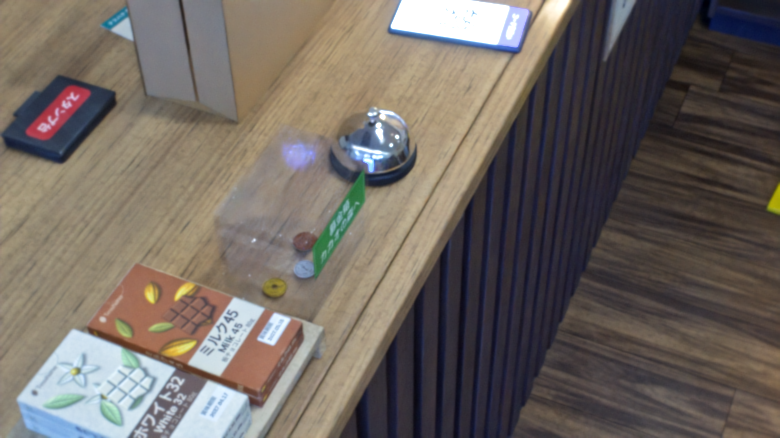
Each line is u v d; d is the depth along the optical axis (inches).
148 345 38.01
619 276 89.21
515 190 54.32
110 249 43.66
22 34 52.21
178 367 37.89
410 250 43.44
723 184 95.51
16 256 43.50
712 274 89.22
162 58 47.62
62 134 46.88
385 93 49.26
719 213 93.39
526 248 61.22
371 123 45.10
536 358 77.55
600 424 80.48
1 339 40.95
